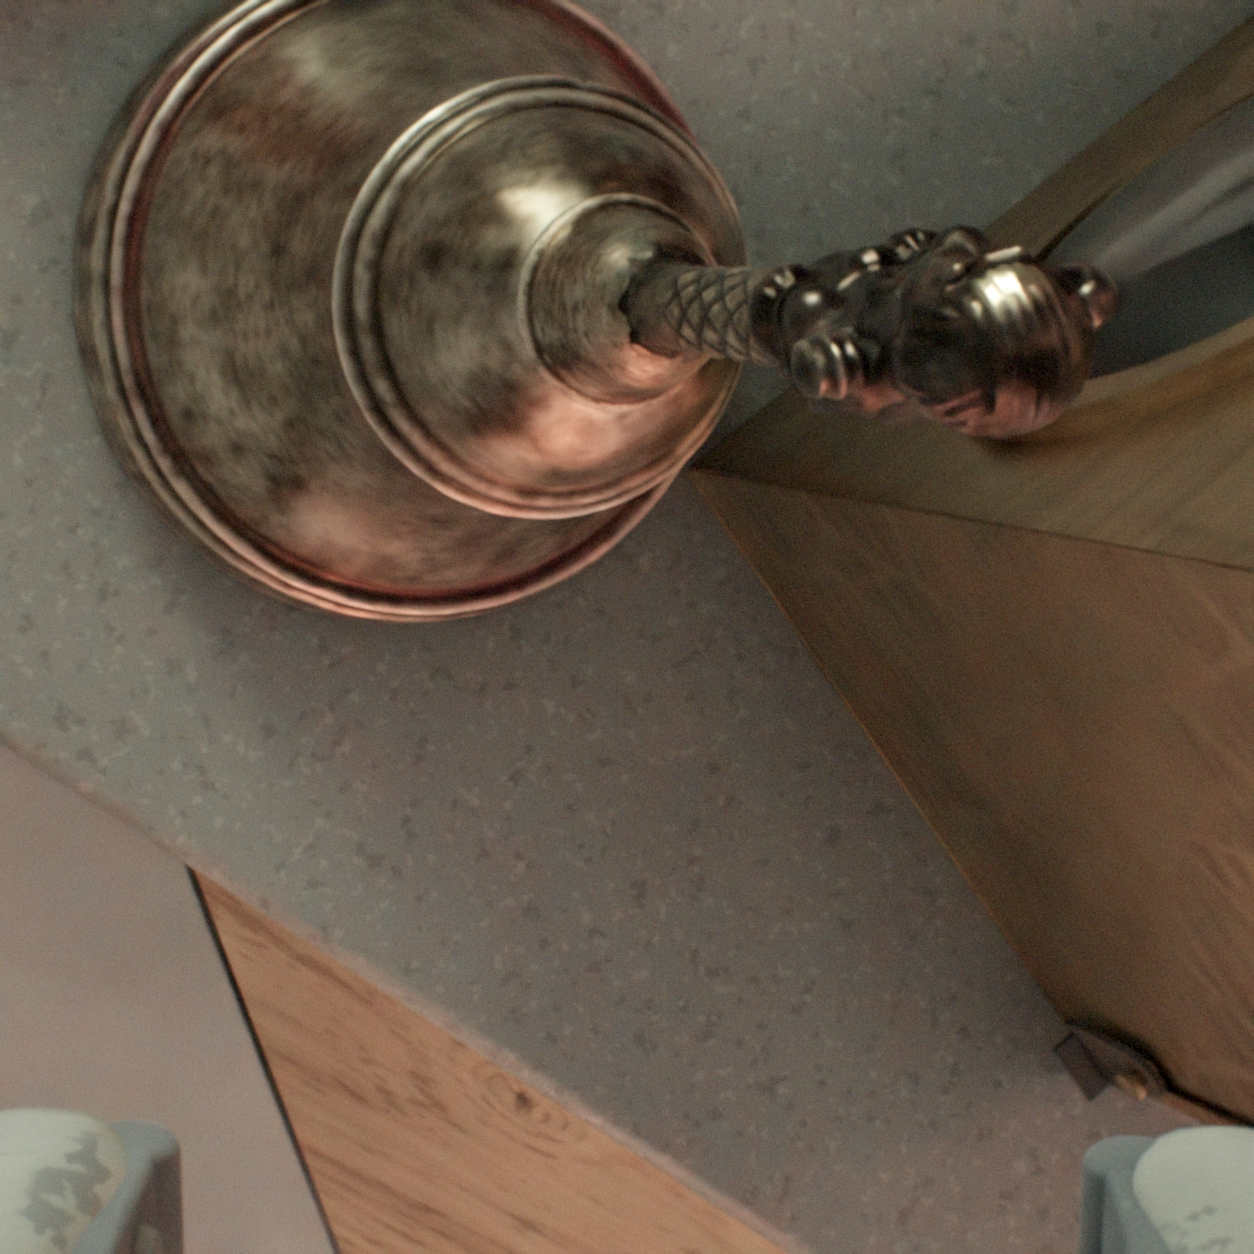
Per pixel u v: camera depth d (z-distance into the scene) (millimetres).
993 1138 501
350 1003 1245
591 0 458
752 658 478
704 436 407
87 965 537
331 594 442
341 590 442
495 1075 1269
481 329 375
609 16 459
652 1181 1297
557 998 474
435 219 380
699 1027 482
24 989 534
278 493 427
